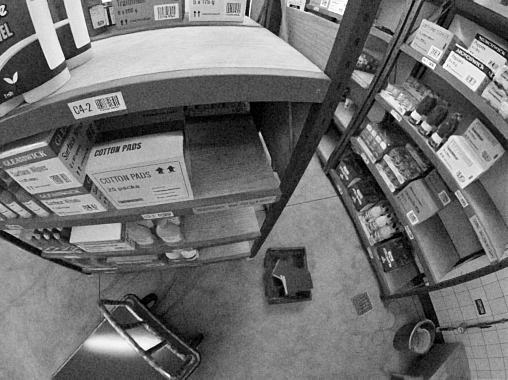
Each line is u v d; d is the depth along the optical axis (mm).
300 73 331
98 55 348
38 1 121
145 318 921
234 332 1161
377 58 1628
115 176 444
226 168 729
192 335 1106
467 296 826
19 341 595
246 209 1142
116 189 486
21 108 206
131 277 1293
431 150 917
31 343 647
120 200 532
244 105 957
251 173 727
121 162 426
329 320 1252
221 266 1475
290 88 340
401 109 1113
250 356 1053
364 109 1455
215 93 315
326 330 1199
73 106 242
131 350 770
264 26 615
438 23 827
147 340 836
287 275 1227
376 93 1289
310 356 1064
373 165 1466
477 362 480
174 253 1179
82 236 716
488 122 722
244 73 299
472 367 498
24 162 290
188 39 417
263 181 711
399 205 1236
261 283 1423
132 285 1255
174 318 1164
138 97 278
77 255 802
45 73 201
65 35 237
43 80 204
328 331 1193
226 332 1155
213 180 689
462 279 660
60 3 183
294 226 1769
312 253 1618
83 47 293
